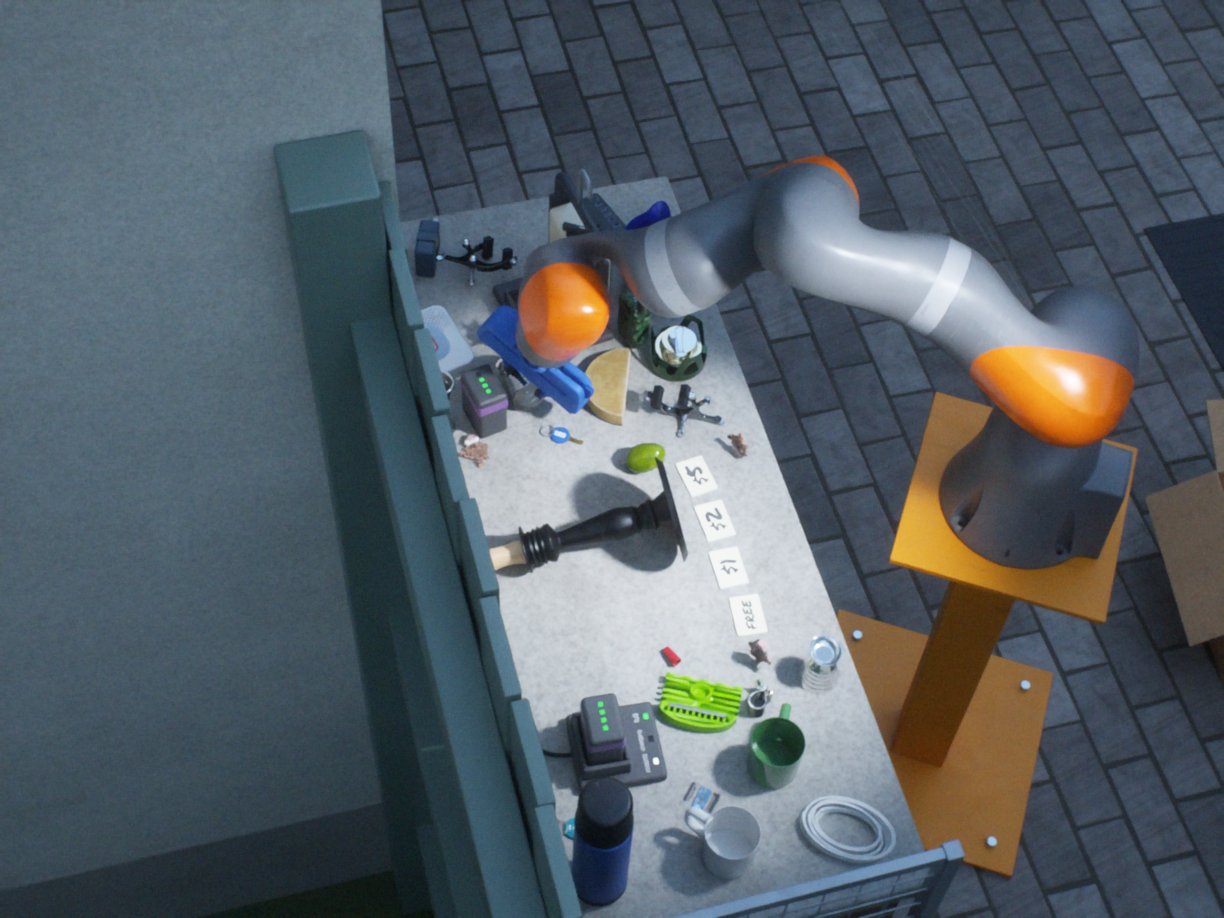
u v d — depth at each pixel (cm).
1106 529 268.0
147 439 206.9
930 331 243.9
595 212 309.7
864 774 255.5
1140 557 373.0
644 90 442.6
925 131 439.1
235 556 231.4
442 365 288.1
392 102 436.6
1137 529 376.6
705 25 456.5
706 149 432.2
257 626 246.8
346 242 175.4
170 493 216.5
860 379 395.4
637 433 286.8
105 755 264.6
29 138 165.9
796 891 224.7
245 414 208.1
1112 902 330.5
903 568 368.9
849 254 235.7
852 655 355.6
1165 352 403.8
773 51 452.2
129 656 244.1
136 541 222.7
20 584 223.4
